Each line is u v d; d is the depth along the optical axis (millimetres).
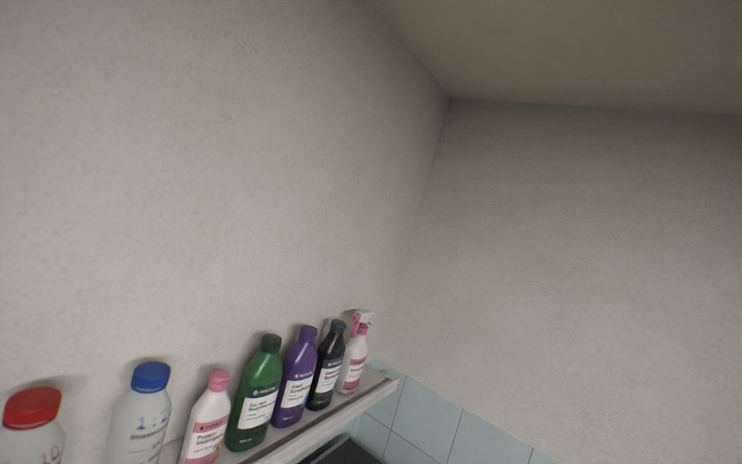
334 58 694
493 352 1024
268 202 650
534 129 1025
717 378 768
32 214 383
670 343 816
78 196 413
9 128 352
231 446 617
